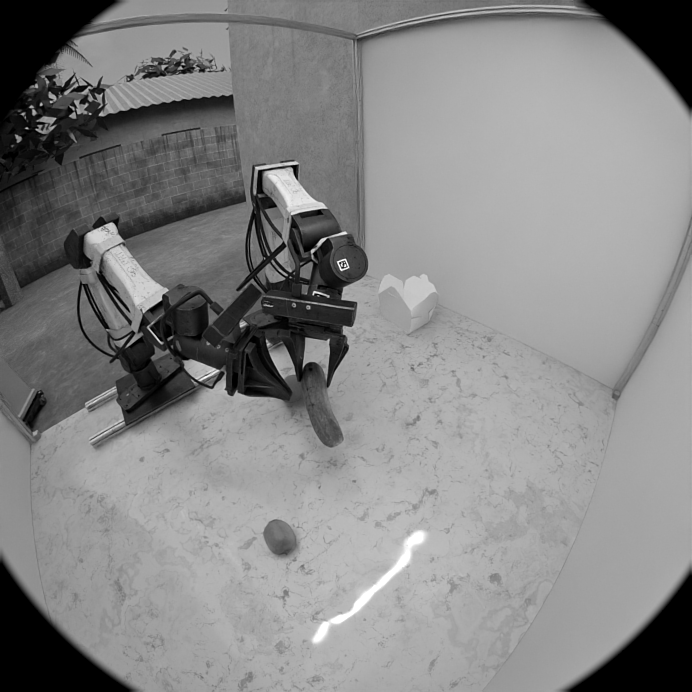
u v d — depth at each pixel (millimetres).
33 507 377
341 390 689
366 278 1165
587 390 637
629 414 453
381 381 709
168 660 233
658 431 287
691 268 341
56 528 359
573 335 674
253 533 424
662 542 148
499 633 273
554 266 644
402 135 779
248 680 232
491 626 284
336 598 343
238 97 1812
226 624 298
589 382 659
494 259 766
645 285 480
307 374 510
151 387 646
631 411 449
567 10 281
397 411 633
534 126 514
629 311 532
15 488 353
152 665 219
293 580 364
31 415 1383
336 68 1168
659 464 240
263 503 469
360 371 739
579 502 417
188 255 3847
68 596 262
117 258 409
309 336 497
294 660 264
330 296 458
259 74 1540
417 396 665
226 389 446
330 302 383
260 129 1819
